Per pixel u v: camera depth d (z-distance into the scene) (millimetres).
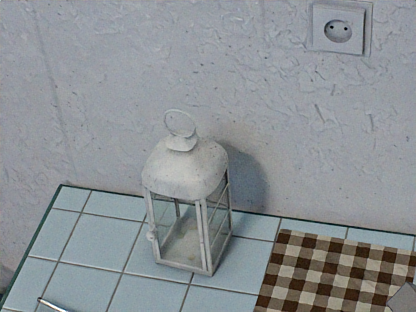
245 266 1430
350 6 1224
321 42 1265
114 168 1567
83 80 1446
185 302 1386
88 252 1470
